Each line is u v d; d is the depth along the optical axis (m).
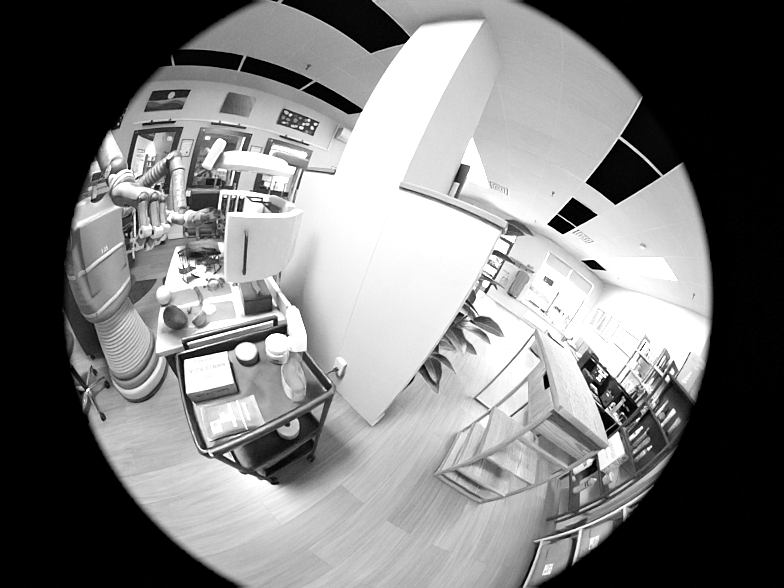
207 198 1.061
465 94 0.520
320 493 0.566
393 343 0.848
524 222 4.734
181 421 0.434
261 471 0.459
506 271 5.620
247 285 0.571
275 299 0.643
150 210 0.124
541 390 0.605
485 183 3.636
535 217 3.677
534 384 0.709
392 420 1.184
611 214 1.085
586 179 1.043
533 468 0.545
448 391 1.630
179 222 0.218
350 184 0.847
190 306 0.406
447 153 0.767
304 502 0.481
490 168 2.714
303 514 0.412
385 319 0.853
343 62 0.860
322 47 0.550
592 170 0.832
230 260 0.387
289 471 0.611
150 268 0.991
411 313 0.765
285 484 0.531
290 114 2.047
